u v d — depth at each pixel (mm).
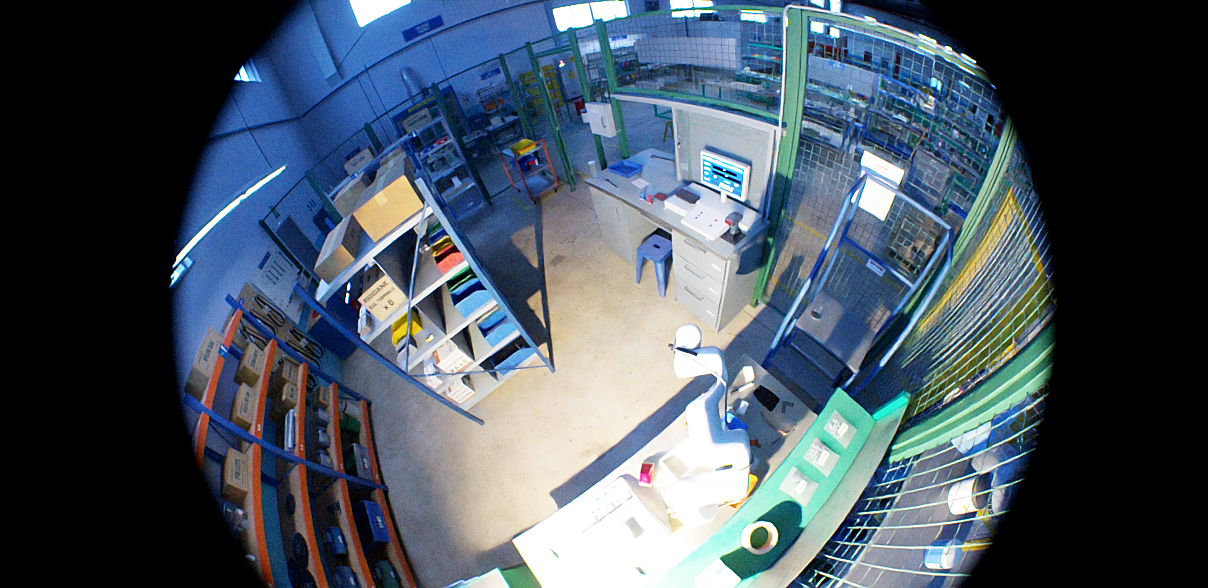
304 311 2745
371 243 1143
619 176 2548
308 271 3197
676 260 2276
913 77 12083
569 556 993
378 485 1925
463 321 1709
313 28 2262
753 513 710
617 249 3103
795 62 949
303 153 3892
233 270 1408
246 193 938
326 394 2032
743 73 5839
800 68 961
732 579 530
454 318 1743
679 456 1194
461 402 2153
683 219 1956
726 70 8998
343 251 1026
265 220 2218
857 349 1366
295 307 2506
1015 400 156
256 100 1719
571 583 911
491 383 2241
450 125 3472
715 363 767
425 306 1578
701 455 604
